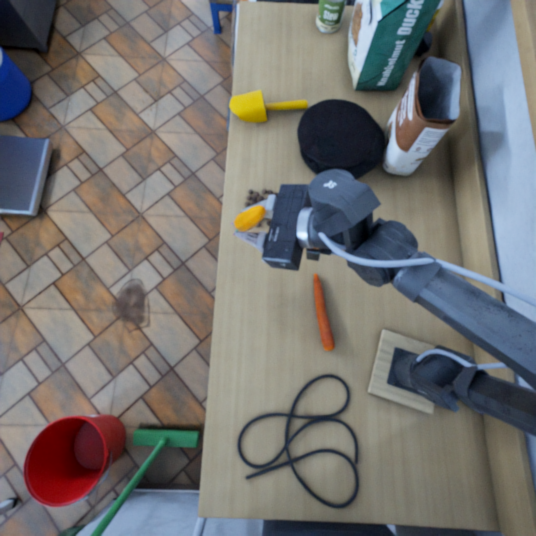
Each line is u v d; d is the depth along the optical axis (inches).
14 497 54.06
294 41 36.74
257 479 25.47
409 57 31.29
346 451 26.11
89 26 79.44
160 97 74.77
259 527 42.70
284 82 35.27
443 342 28.50
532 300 12.61
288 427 26.47
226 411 26.68
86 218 66.78
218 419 26.51
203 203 68.19
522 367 12.59
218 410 26.69
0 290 62.62
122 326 61.36
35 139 67.66
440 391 20.06
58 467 50.83
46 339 60.47
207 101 74.77
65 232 65.90
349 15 37.86
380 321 28.85
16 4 67.40
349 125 30.52
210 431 26.27
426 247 30.73
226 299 29.06
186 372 59.50
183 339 61.00
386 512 25.11
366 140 30.26
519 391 16.67
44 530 52.99
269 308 28.93
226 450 25.94
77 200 67.76
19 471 54.99
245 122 33.85
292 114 34.23
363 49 31.06
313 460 25.89
